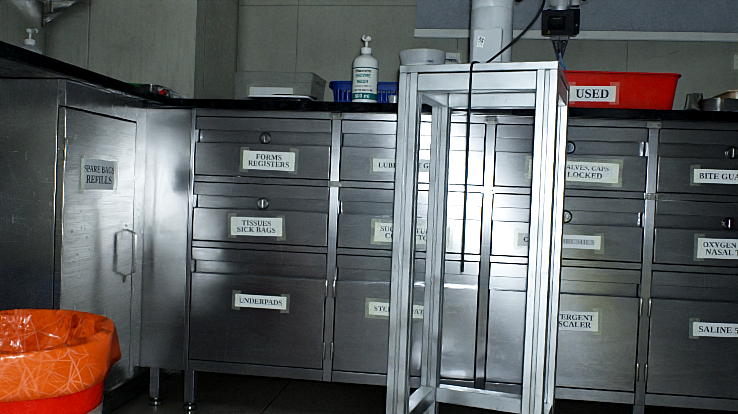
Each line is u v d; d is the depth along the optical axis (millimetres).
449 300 1716
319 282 1759
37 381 914
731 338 1628
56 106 1438
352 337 1751
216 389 2016
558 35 2156
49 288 1449
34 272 1453
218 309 1797
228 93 2479
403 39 2474
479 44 1445
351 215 1744
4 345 1140
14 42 2059
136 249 1722
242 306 1788
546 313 1300
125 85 1656
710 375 1636
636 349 1659
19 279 1458
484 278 1702
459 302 1713
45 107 1441
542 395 1304
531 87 1307
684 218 1665
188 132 1799
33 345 1152
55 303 1450
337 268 1792
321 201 1785
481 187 1700
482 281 1703
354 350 1751
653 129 1641
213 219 1794
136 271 1792
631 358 1660
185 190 1803
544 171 1305
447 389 1642
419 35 2399
